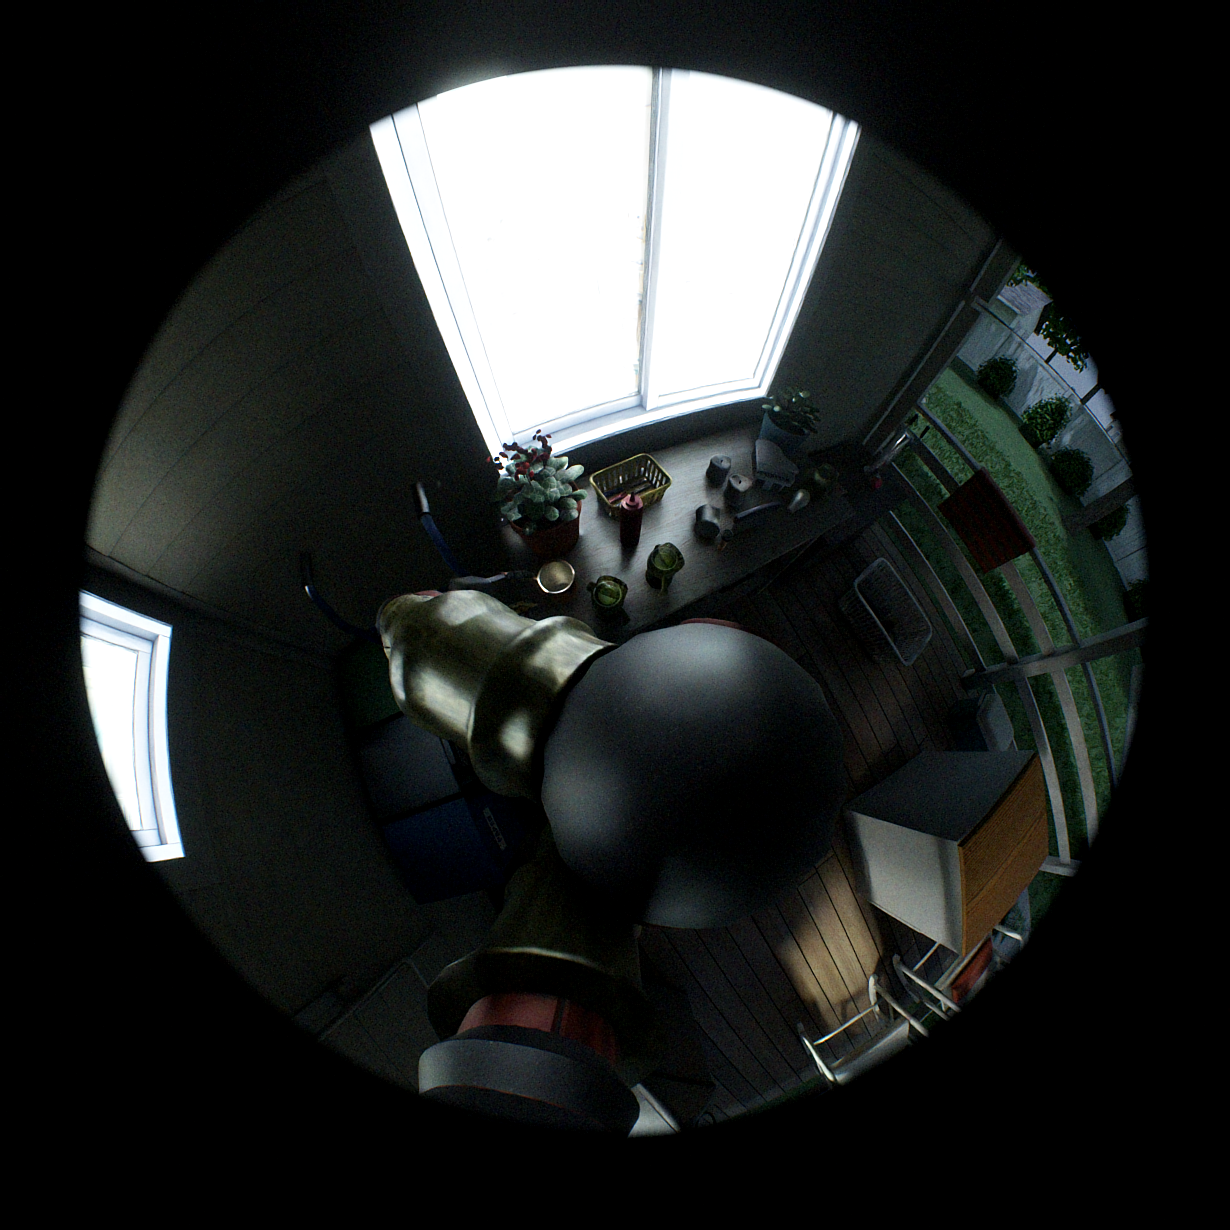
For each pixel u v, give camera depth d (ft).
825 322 2.265
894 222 1.100
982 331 11.949
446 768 2.933
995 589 5.760
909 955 2.658
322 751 2.570
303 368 1.016
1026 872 1.341
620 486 3.047
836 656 5.206
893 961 2.576
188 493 0.941
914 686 4.907
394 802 2.750
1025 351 9.269
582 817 0.220
